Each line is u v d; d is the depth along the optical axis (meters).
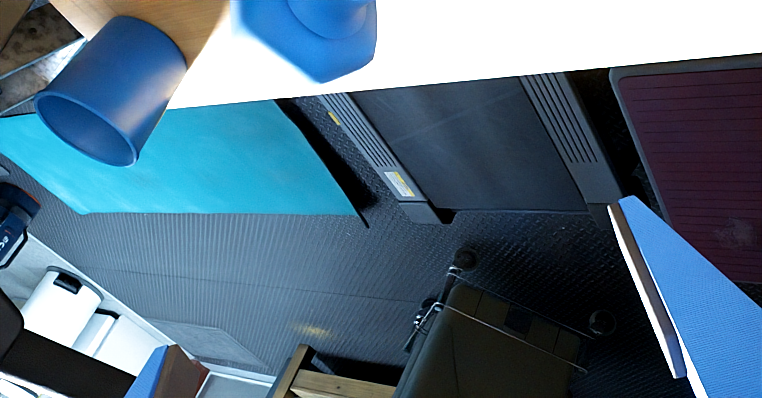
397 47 0.429
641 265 0.120
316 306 3.426
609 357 2.733
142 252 3.724
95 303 4.626
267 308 3.700
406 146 1.875
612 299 2.394
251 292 3.600
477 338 2.339
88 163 3.066
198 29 0.486
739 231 1.561
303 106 2.169
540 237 2.259
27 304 4.466
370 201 2.467
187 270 3.689
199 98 0.554
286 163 2.451
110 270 4.169
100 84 0.469
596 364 2.821
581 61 0.385
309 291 3.310
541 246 2.297
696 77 1.280
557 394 2.314
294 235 2.899
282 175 2.526
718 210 1.533
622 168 1.724
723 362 0.098
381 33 0.424
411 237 2.561
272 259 3.174
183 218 3.176
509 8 0.375
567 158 1.671
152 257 3.728
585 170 1.682
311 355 3.931
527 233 2.268
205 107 2.365
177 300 4.152
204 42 0.495
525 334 2.357
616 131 1.767
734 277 1.699
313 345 3.897
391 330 3.319
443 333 2.325
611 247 2.161
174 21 0.489
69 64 0.483
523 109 1.602
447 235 2.458
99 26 0.527
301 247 2.965
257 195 2.724
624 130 1.754
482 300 2.400
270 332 3.991
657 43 0.358
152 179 2.956
